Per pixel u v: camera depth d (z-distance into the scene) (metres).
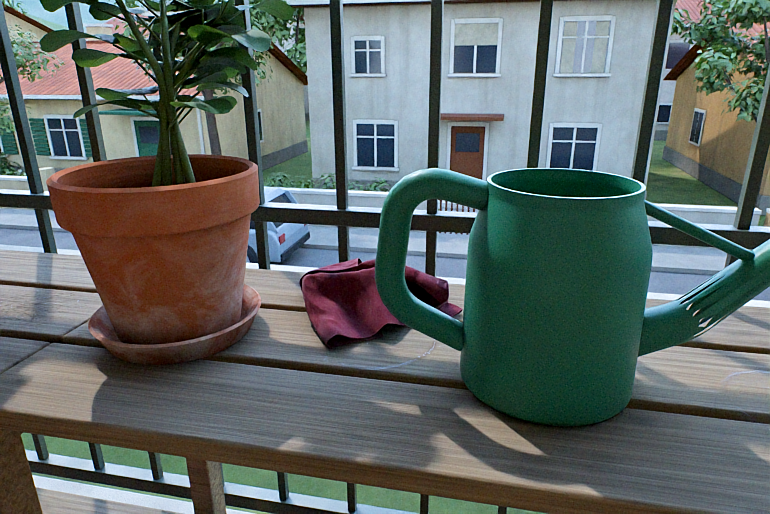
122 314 0.417
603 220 0.312
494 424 0.354
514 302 0.333
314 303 0.485
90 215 0.368
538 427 0.351
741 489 0.299
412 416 0.362
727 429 0.348
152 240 0.382
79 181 0.444
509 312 0.337
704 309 0.385
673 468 0.315
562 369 0.334
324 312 0.474
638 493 0.296
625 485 0.302
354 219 0.643
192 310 0.421
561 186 0.404
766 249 0.353
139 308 0.410
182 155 0.464
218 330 0.448
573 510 0.300
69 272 0.620
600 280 0.315
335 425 0.354
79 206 0.368
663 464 0.318
